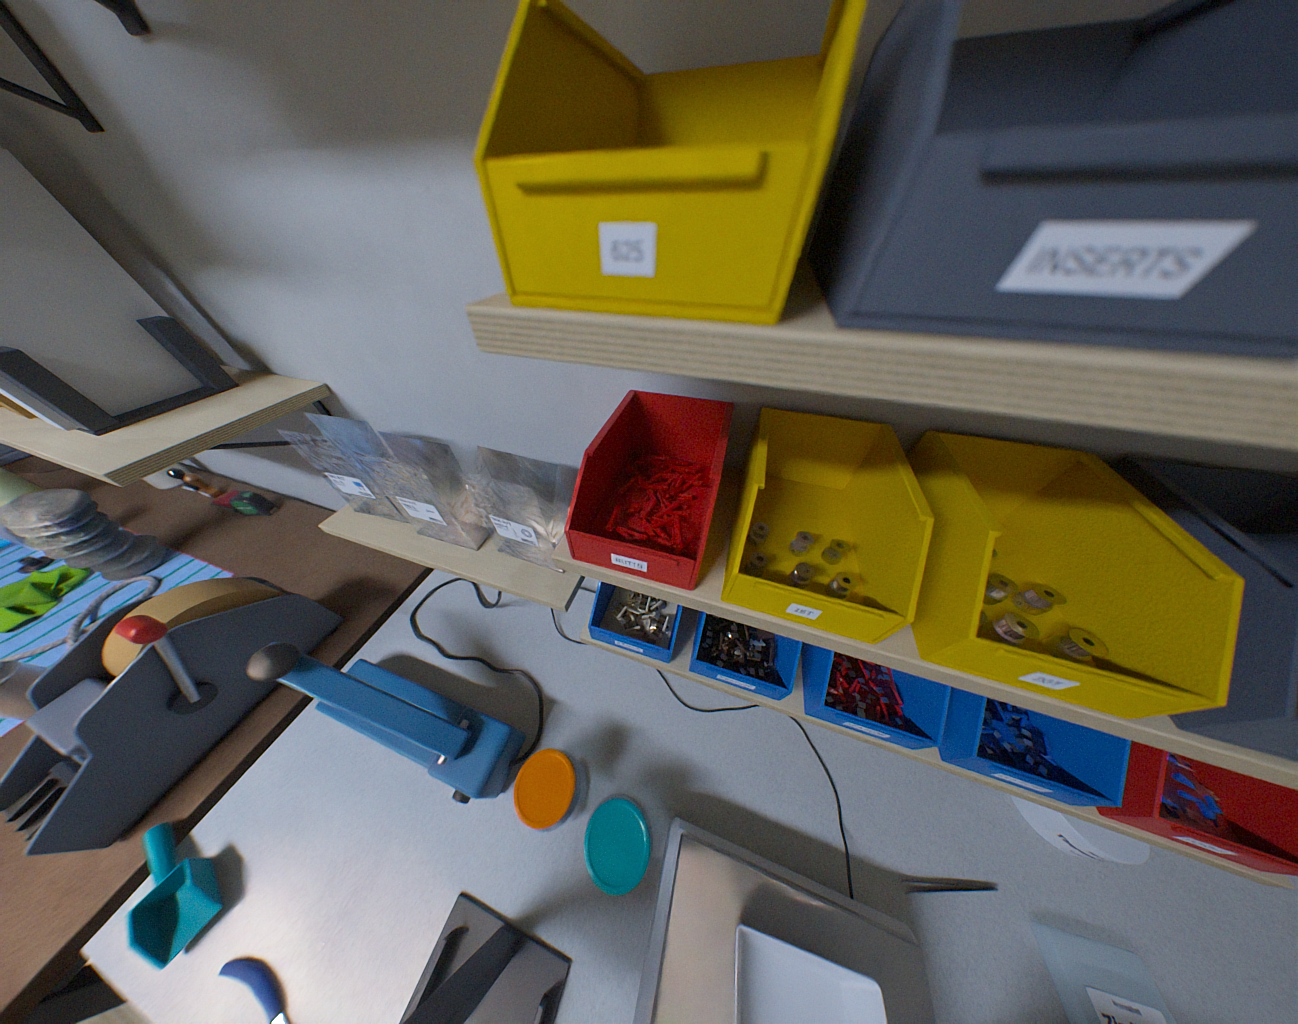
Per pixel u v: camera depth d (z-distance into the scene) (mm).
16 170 307
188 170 299
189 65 239
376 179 252
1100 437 218
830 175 176
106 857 391
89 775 364
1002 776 272
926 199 72
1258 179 58
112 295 367
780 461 296
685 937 299
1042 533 230
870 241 80
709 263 91
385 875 378
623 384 308
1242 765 161
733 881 323
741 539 194
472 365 353
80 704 384
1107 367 77
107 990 404
